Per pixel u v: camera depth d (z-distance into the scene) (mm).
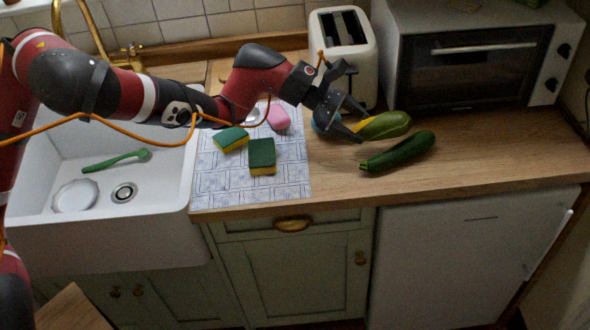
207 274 1256
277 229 1064
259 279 1291
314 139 1092
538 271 1295
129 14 1280
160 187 1344
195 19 1311
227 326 1539
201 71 1343
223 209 962
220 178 1025
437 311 1434
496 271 1255
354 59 1017
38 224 987
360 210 1070
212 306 1430
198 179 1028
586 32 989
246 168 1041
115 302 1376
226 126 962
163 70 1366
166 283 1298
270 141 1051
